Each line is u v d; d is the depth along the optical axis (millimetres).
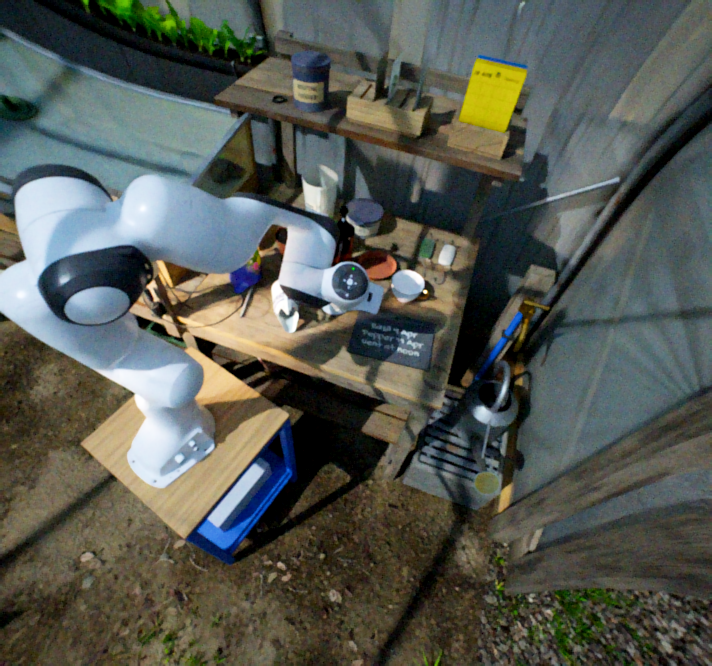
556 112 1280
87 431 1596
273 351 1028
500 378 1921
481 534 1499
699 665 1364
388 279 1205
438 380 1008
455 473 1386
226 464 979
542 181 1330
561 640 1316
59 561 1335
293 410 1731
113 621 1254
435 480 1438
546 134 1341
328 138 1468
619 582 879
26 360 1760
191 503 918
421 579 1388
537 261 1577
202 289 1118
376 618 1307
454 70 1126
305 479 1562
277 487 1408
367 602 1333
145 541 1379
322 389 1501
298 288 748
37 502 1428
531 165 1300
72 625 1255
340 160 1520
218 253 544
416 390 985
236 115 954
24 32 1751
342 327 1082
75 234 427
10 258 1136
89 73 1257
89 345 559
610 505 1005
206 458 983
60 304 416
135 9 1181
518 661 1280
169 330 1102
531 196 1383
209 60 1184
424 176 1454
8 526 1388
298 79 860
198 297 1100
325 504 1514
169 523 887
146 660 1210
